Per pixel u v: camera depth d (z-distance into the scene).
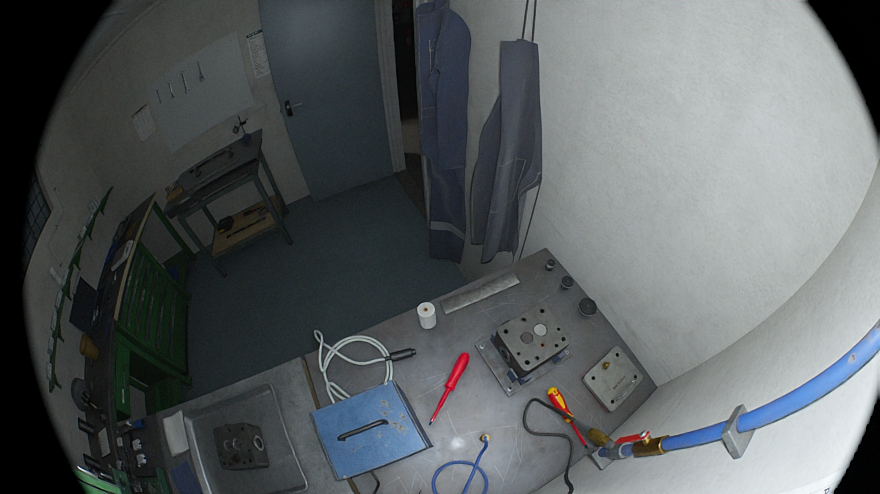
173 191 1.212
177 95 1.019
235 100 1.429
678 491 0.167
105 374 0.441
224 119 1.476
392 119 2.251
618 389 0.653
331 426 0.480
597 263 0.783
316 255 2.081
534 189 0.920
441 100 0.980
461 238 1.678
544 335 0.662
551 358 0.674
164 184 1.423
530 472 0.550
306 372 0.709
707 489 0.127
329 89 1.734
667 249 0.535
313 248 2.123
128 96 0.618
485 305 0.839
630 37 0.360
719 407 0.256
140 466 0.260
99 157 0.640
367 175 2.541
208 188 1.341
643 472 0.279
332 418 0.491
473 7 0.685
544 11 0.492
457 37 0.772
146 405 0.934
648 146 0.477
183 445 0.446
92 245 0.707
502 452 0.586
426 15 0.722
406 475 0.544
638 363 0.713
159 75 0.768
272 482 0.473
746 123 0.243
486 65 0.815
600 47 0.439
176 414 0.506
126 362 0.675
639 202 0.565
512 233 1.166
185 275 1.911
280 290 1.875
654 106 0.413
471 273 1.818
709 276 0.442
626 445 0.348
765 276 0.301
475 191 1.063
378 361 0.727
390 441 0.473
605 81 0.485
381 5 1.379
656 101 0.402
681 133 0.388
